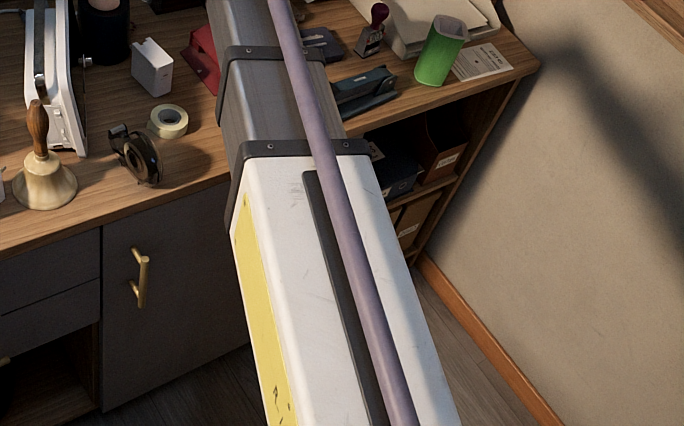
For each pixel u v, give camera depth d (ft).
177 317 4.585
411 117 5.454
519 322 6.025
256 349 1.642
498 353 6.314
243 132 1.781
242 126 1.788
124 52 3.844
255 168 1.645
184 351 5.057
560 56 4.823
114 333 4.256
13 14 3.892
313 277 1.512
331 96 1.887
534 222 5.512
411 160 5.423
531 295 5.805
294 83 1.721
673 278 4.709
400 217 5.898
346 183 1.687
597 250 5.125
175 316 4.557
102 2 3.609
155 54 3.692
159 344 4.732
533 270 5.693
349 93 3.987
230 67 1.879
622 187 4.784
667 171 4.485
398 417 1.277
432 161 5.433
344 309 1.473
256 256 1.594
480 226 6.008
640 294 4.959
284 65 1.909
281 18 1.829
